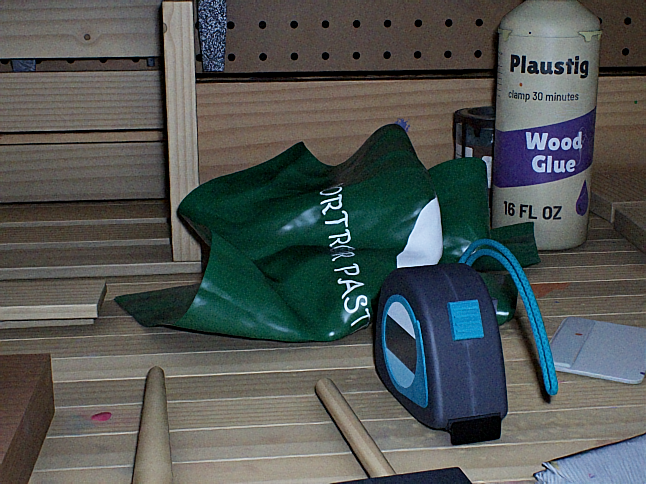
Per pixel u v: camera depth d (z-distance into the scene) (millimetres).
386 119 888
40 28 773
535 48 680
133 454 433
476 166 663
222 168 882
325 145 887
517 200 711
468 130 804
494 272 672
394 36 866
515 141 703
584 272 671
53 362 528
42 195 806
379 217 598
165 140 812
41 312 563
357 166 649
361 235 597
